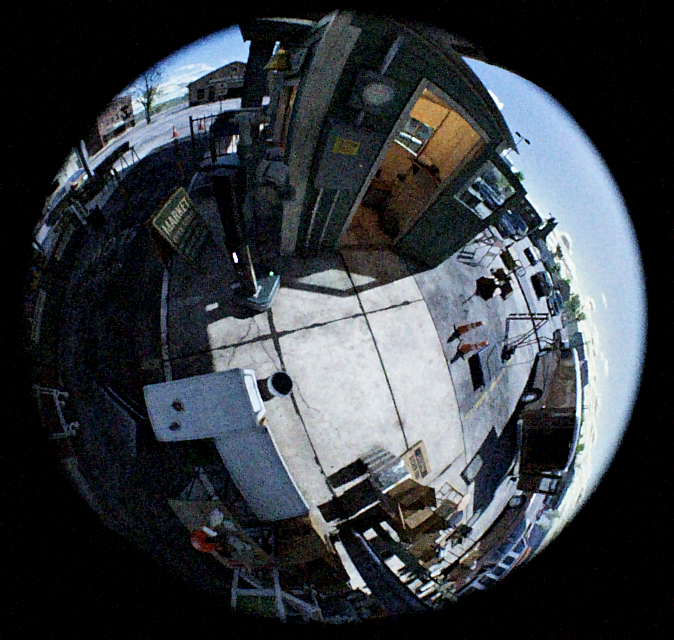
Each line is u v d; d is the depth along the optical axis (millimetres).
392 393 1767
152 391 712
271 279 1534
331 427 1484
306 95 406
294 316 1738
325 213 1487
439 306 2399
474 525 1142
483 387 2228
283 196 826
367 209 2680
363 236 2392
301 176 1005
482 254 3850
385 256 2379
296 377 1558
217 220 1827
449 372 2081
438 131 1134
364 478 1358
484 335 2618
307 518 873
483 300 2977
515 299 3990
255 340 1555
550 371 2300
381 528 936
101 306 937
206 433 769
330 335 1781
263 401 1400
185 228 1126
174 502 339
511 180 834
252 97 766
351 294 2005
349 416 1565
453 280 2762
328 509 1127
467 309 2643
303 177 1019
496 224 4389
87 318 765
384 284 2196
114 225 1185
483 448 1858
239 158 481
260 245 1884
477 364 2323
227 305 1570
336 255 2130
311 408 1499
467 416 1953
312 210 1319
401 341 1999
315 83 333
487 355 2240
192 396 820
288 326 1689
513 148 553
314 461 1321
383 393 1735
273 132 1333
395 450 1548
